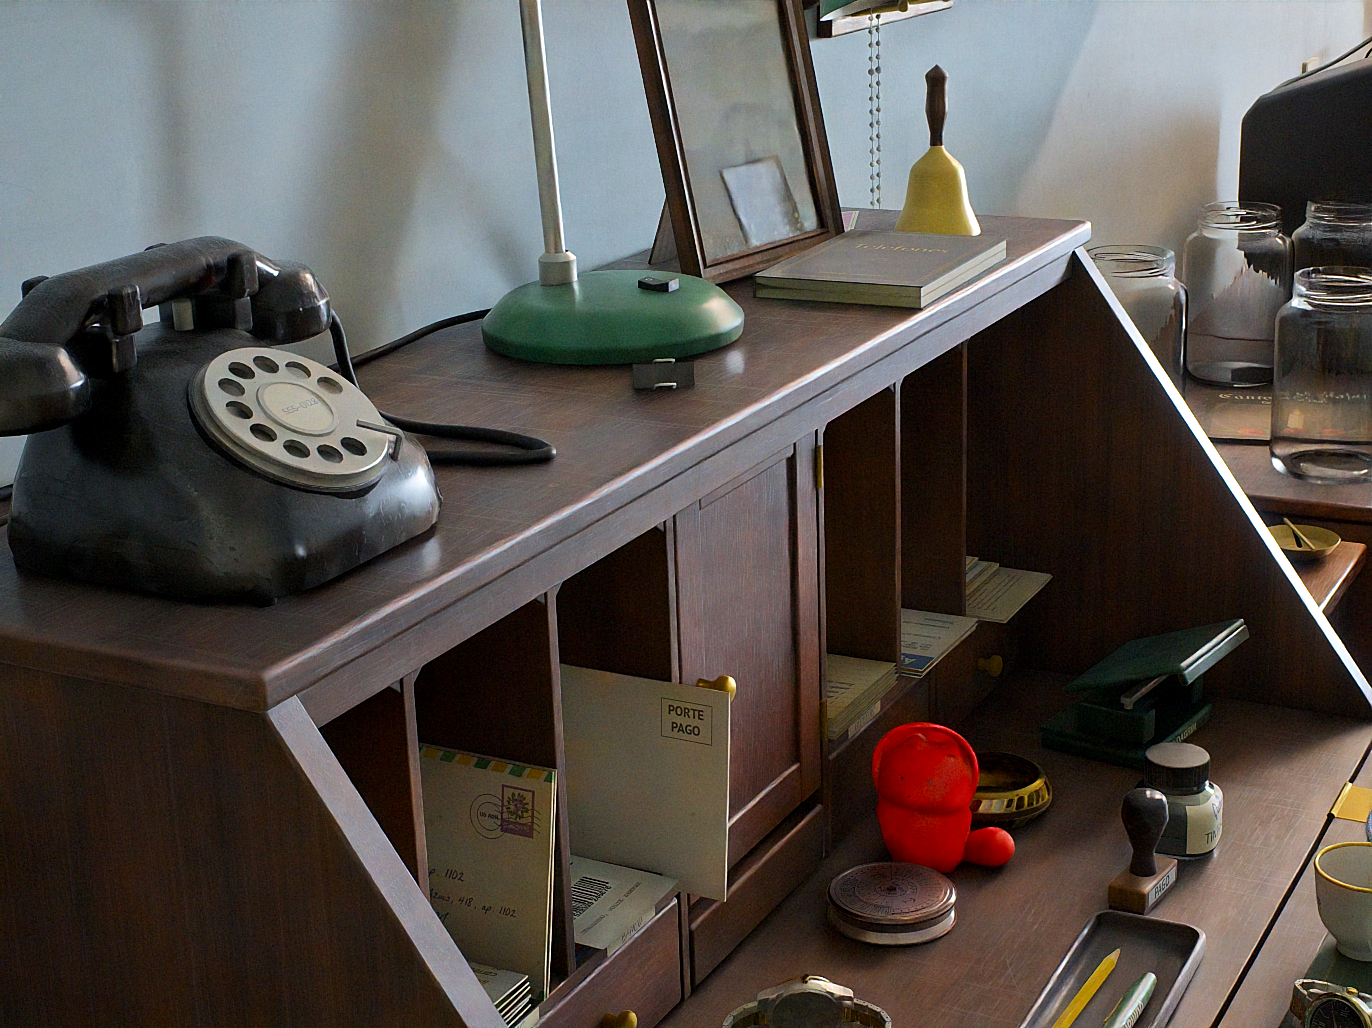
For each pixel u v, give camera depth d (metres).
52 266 1.019
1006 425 1.600
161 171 1.077
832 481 1.410
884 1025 1.134
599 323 1.183
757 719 1.251
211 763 0.803
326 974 0.806
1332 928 1.215
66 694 0.829
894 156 1.887
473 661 1.053
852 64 1.788
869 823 1.404
